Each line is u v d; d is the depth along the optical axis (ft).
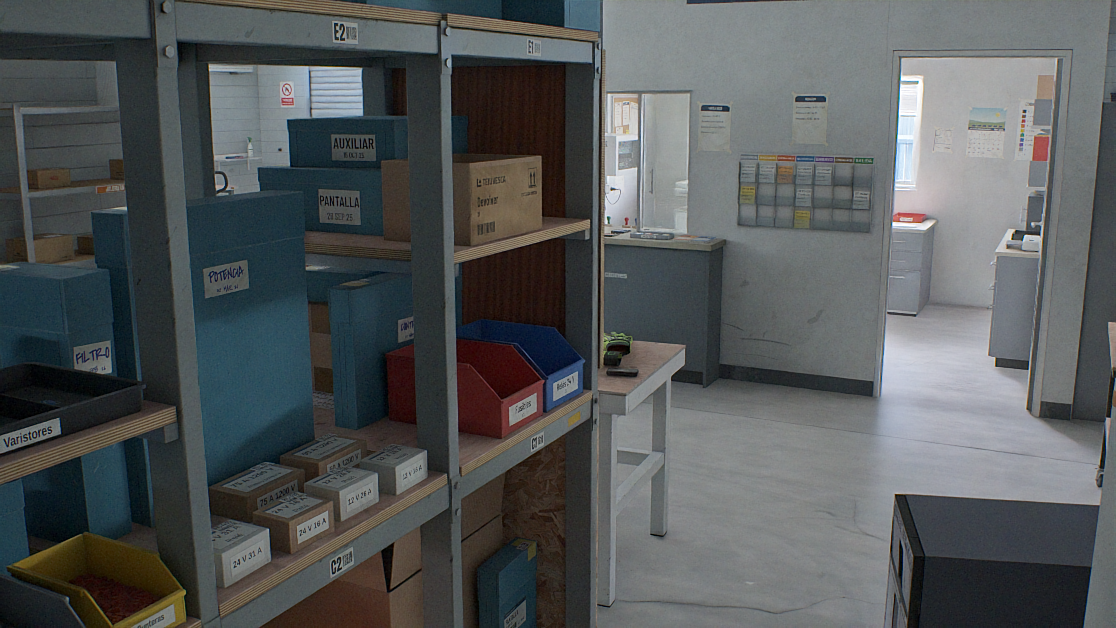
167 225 3.495
